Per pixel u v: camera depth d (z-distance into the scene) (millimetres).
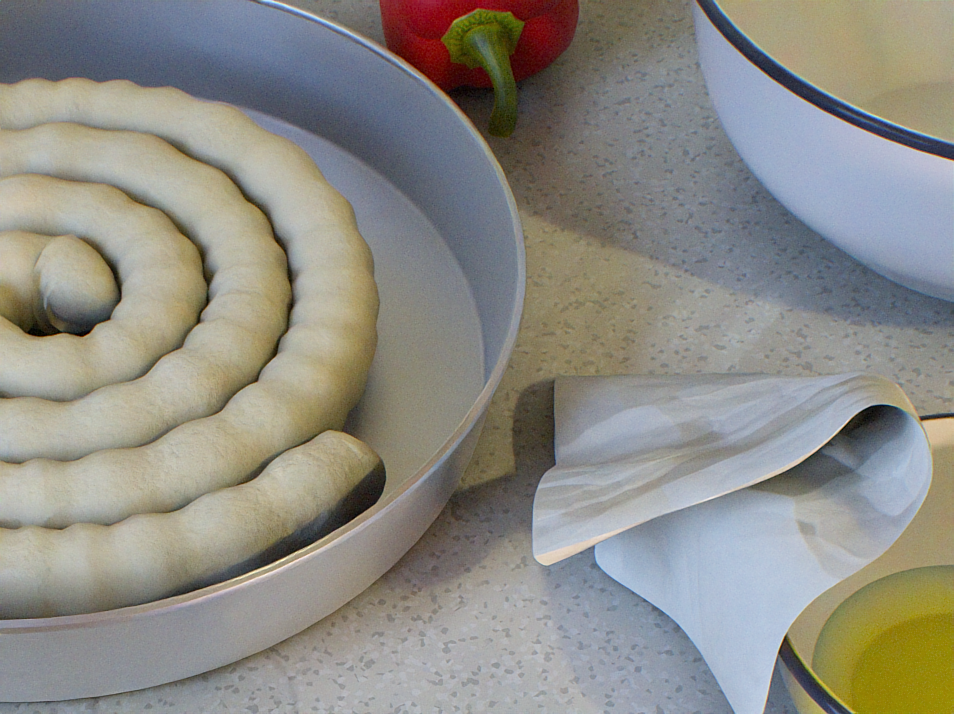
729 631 649
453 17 841
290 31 843
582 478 687
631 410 735
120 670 686
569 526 665
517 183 848
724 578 653
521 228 757
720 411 709
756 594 639
